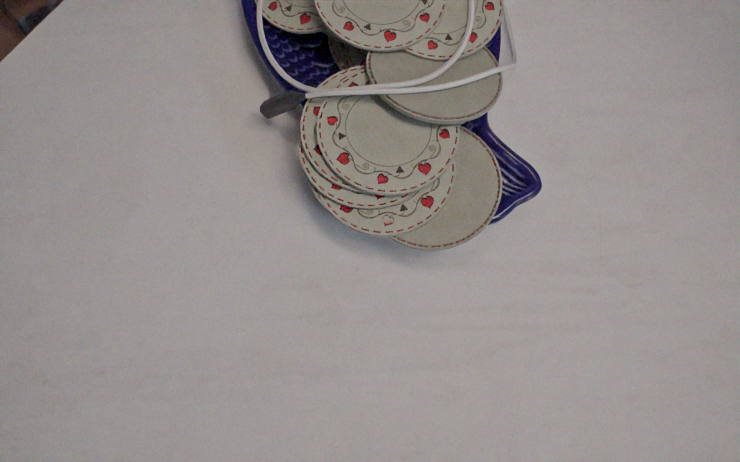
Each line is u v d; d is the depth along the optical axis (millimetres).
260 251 507
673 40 559
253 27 524
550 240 510
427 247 466
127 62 553
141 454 466
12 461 464
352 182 463
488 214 471
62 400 476
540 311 495
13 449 466
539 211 516
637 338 489
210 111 540
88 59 554
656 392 478
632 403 476
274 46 525
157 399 477
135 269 503
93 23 563
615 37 560
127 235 511
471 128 505
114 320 492
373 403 476
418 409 475
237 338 489
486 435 470
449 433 470
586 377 481
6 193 520
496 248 508
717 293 498
